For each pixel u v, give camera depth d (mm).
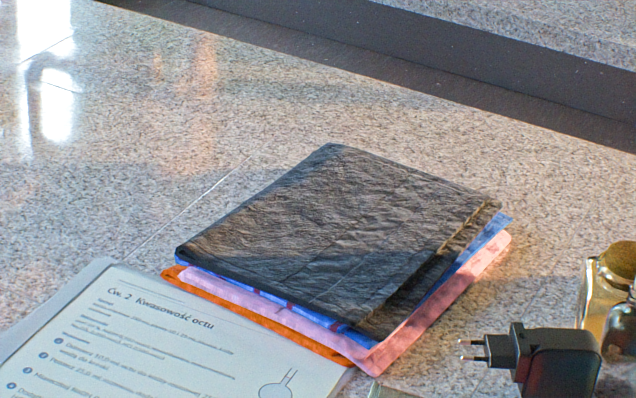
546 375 816
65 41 1302
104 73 1240
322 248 932
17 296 902
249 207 971
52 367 828
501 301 942
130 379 824
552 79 1472
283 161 1108
